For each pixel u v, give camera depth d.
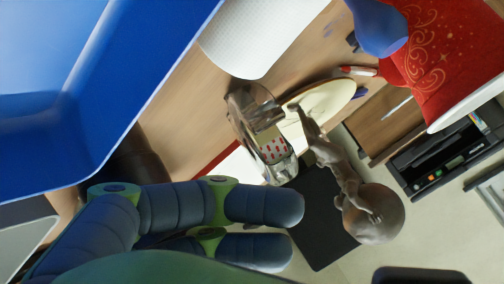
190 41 0.186
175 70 0.285
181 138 0.389
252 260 0.156
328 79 0.436
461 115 0.320
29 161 0.233
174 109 0.333
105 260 0.077
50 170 0.237
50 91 0.230
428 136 1.654
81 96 0.236
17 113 0.230
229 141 0.470
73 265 0.094
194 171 0.493
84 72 0.227
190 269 0.068
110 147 0.232
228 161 0.501
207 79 0.320
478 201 1.974
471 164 1.581
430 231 2.117
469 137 1.852
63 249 0.101
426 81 0.274
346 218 0.431
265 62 0.231
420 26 0.272
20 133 0.236
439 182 1.629
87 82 0.230
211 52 0.227
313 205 2.227
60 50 0.208
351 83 0.468
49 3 0.181
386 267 0.070
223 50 0.224
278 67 0.372
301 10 0.207
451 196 2.039
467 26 0.262
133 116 0.216
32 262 0.428
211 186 0.160
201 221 0.159
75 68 0.224
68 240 0.105
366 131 1.755
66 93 0.236
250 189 0.162
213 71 0.315
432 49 0.268
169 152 0.402
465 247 2.033
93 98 0.230
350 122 1.789
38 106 0.235
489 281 1.993
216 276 0.066
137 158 0.268
